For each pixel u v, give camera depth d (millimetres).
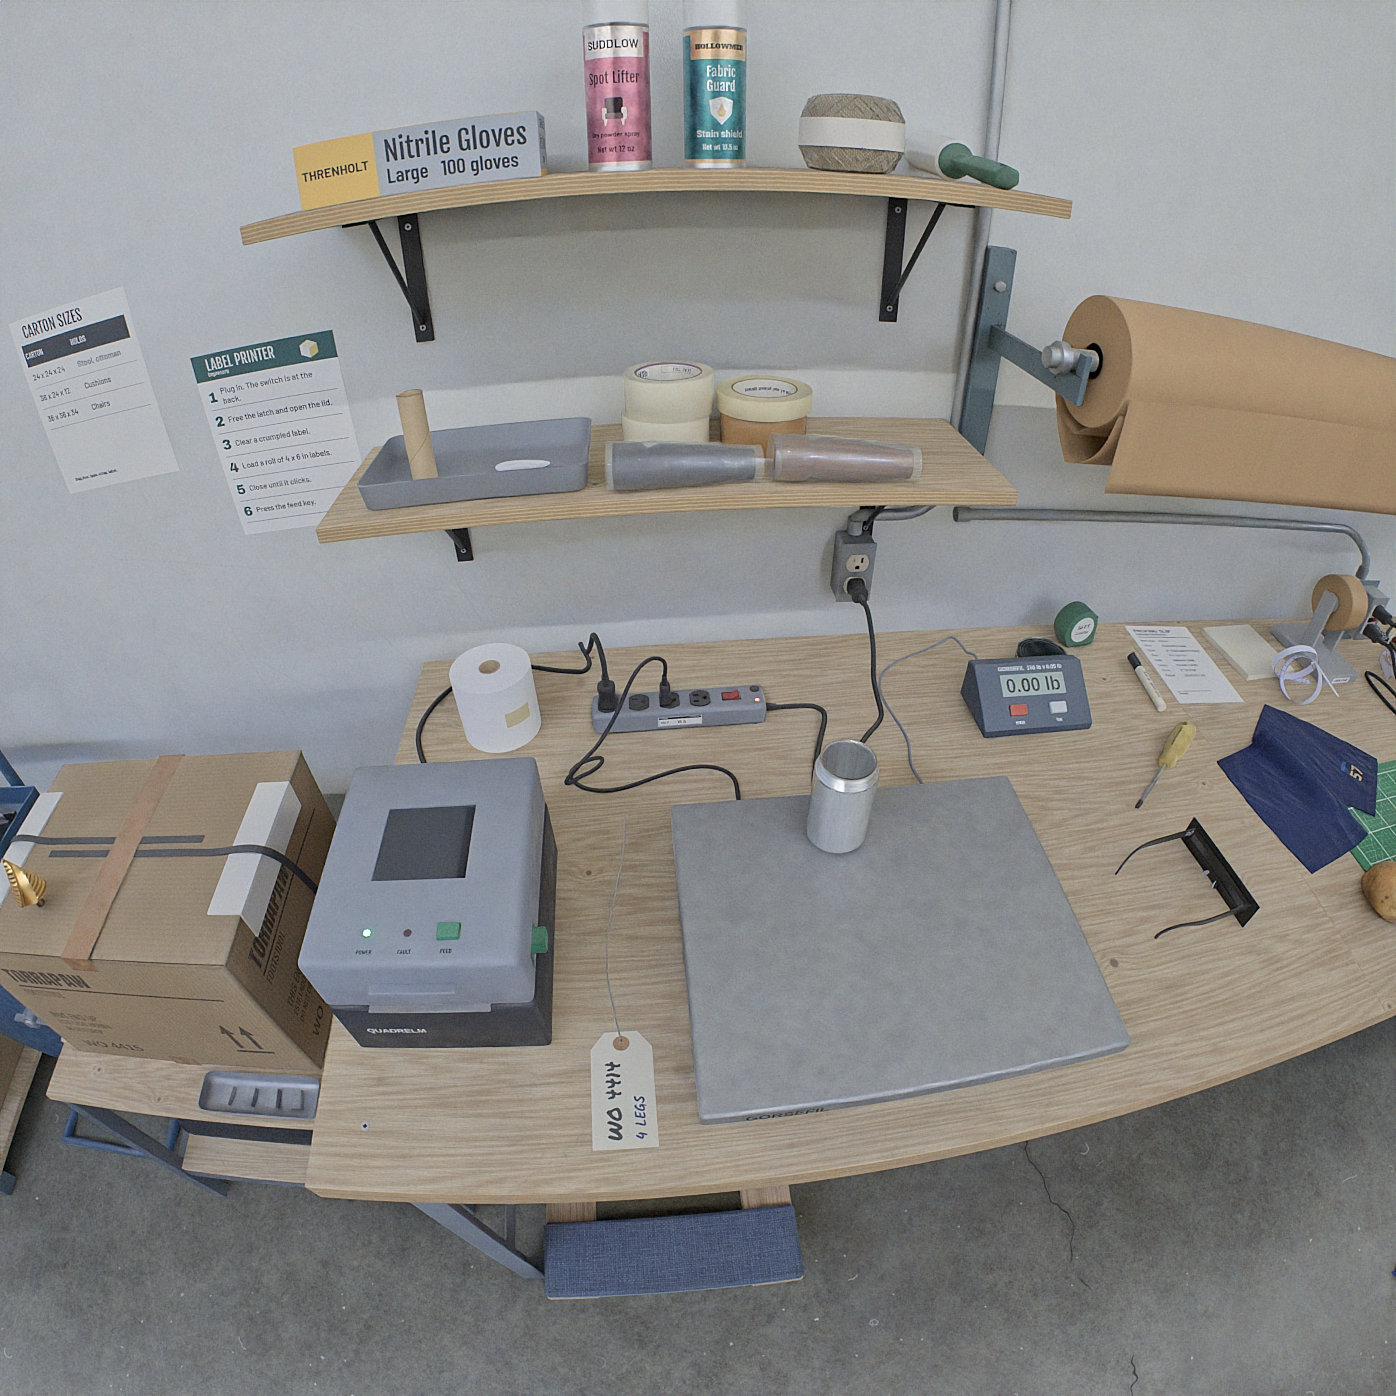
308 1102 923
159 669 1133
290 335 825
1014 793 846
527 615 1153
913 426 962
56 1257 1062
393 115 671
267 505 974
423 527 772
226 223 714
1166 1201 1236
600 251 814
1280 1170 1234
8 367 756
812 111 610
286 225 547
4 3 444
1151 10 612
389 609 1117
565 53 652
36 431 827
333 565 1054
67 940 730
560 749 1011
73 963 718
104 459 879
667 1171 599
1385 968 687
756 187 581
